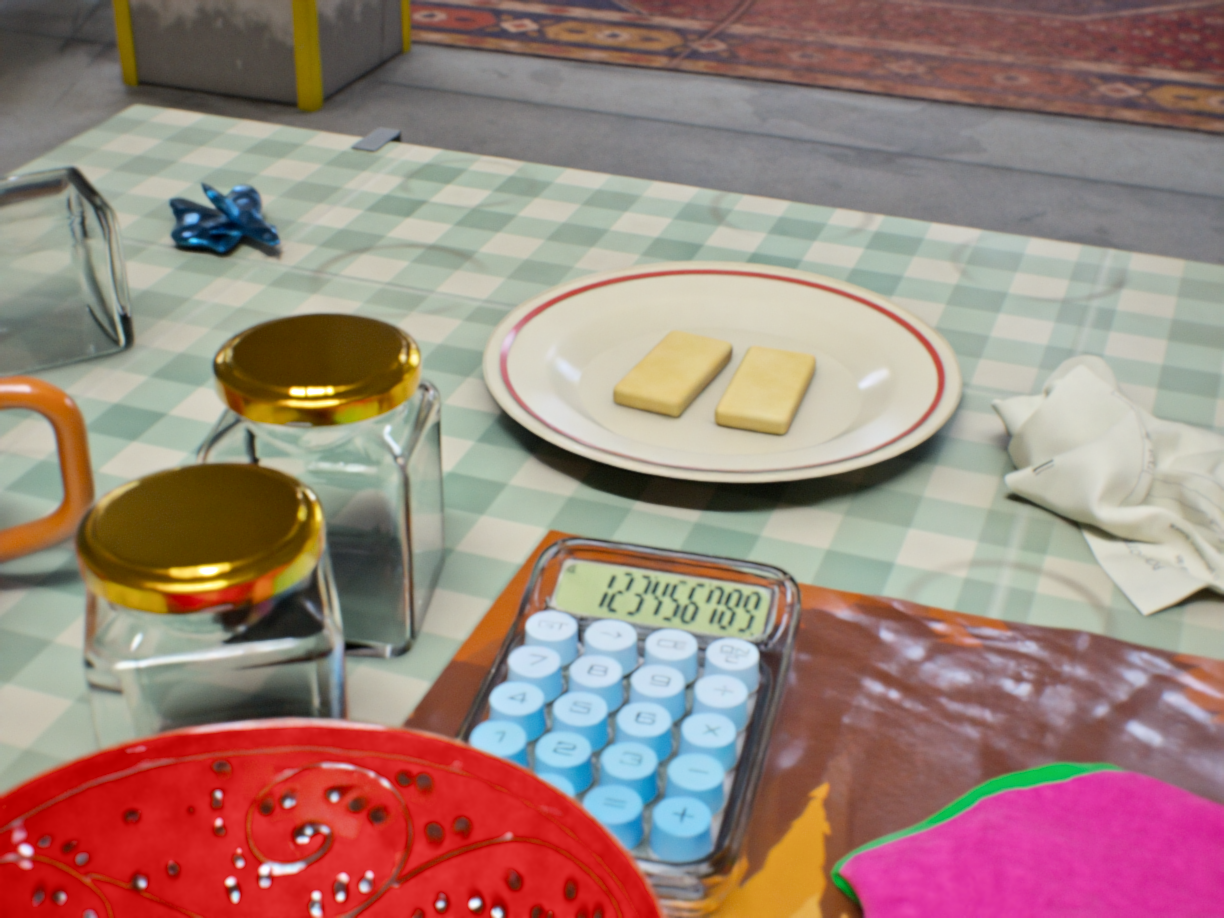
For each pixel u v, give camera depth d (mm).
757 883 502
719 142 3183
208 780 452
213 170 972
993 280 863
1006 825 495
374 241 892
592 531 662
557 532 660
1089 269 877
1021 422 699
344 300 832
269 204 931
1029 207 2941
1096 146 3197
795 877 504
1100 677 587
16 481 686
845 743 556
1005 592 632
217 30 3278
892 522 671
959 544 659
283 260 870
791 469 668
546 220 919
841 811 529
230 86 3325
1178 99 3420
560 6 3892
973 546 658
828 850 514
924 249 895
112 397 746
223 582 460
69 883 434
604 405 737
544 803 436
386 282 850
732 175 3044
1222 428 739
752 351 762
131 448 710
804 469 668
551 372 742
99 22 3746
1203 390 768
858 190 2994
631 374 741
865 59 3603
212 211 895
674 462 673
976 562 648
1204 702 578
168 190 946
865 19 3845
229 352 570
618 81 3468
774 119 3293
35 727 558
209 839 451
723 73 3510
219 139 1013
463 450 713
